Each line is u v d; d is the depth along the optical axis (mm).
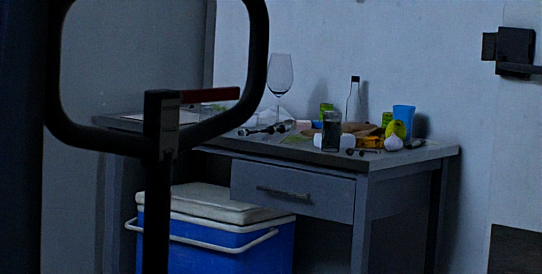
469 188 3459
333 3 3693
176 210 3586
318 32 3736
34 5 1170
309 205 3212
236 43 3939
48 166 3536
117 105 3743
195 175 3998
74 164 3624
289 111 3831
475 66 3413
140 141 1402
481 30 3391
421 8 3505
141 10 3772
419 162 3316
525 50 3181
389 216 3635
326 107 3649
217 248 3450
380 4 3590
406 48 3548
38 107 1194
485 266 3348
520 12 3216
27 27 1167
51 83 1273
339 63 3699
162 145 1430
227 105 3985
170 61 3918
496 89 3378
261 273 3558
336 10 3688
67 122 1299
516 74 3204
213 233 3508
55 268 3615
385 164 3116
